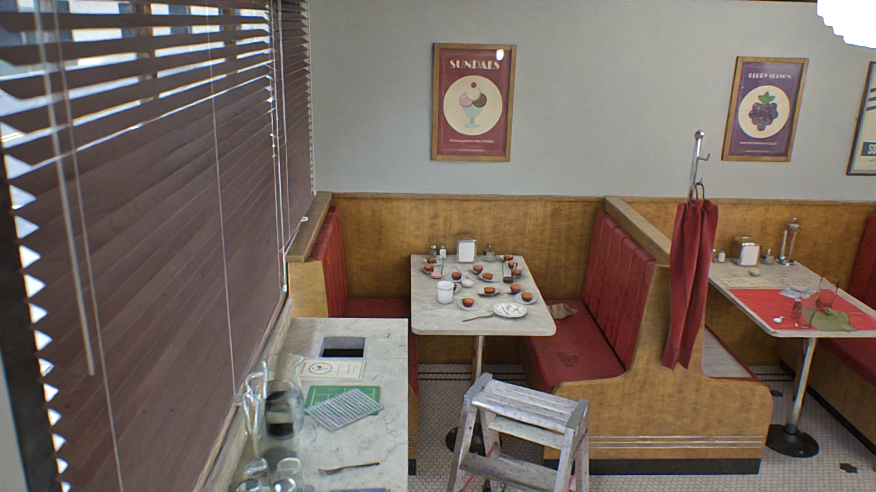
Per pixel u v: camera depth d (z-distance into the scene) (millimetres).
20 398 951
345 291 3975
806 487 3194
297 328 2707
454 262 3923
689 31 3710
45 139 986
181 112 1588
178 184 1507
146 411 1333
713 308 4215
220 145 1913
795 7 3685
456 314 3229
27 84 921
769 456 3424
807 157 3950
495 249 3971
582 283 4137
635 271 3261
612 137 3881
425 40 3687
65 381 1016
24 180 926
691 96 3821
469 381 4085
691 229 2789
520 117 3831
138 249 1320
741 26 3709
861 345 3631
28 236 950
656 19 3686
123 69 1228
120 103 1179
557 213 3994
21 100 865
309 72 3458
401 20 3651
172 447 1504
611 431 3178
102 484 1126
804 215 4042
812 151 3939
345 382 2314
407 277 4093
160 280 1414
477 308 3299
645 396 3125
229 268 1975
